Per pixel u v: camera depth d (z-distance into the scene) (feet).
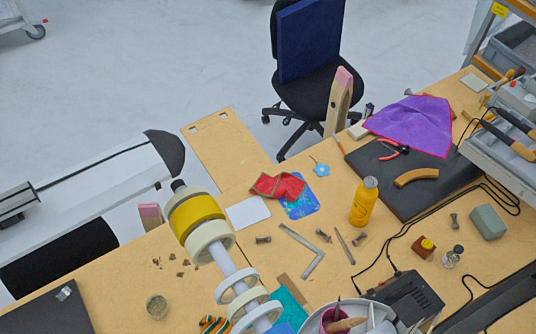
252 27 11.944
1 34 11.845
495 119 6.085
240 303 2.864
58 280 5.758
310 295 5.597
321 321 3.861
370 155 6.560
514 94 6.652
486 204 5.975
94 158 3.104
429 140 6.675
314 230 6.054
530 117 6.684
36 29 11.540
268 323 2.824
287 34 7.868
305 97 8.558
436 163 6.472
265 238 5.930
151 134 3.172
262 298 3.080
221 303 3.056
